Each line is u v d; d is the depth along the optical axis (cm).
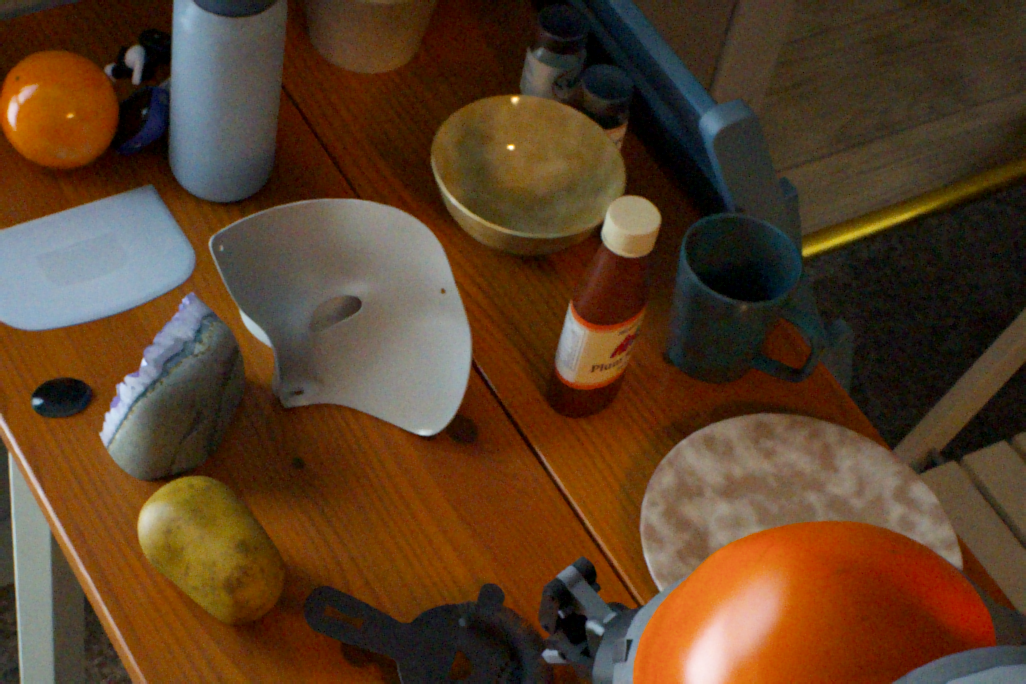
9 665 210.7
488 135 151.7
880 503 140.3
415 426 139.4
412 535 135.2
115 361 140.0
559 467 139.9
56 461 134.8
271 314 136.9
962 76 280.6
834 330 174.8
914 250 260.9
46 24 157.0
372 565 133.5
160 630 128.8
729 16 205.2
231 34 135.8
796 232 161.5
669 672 81.5
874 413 244.9
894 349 251.1
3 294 141.7
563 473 139.6
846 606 75.9
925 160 270.4
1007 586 175.9
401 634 128.3
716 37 206.8
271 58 138.9
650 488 137.3
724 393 145.5
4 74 153.5
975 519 179.5
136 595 129.9
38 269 143.3
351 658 129.4
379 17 152.9
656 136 165.5
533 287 148.6
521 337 145.8
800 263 140.2
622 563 136.1
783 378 143.1
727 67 209.1
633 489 139.7
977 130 275.0
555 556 135.7
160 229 146.8
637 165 156.9
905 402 246.6
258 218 134.2
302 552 133.4
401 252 135.8
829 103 274.1
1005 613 83.5
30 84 142.8
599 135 150.1
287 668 128.4
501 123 151.6
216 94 139.7
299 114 155.3
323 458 137.7
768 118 270.9
